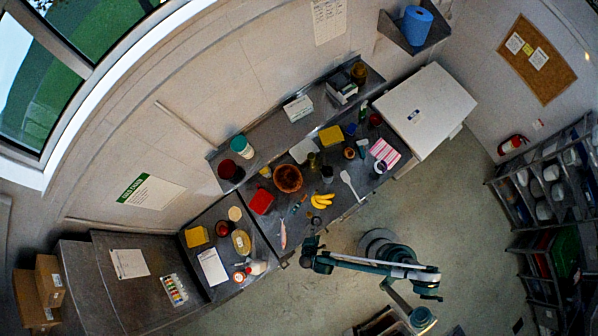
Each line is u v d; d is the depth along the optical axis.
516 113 1.490
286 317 2.091
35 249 0.477
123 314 0.682
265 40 0.770
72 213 0.653
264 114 1.177
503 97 1.569
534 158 1.263
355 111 1.758
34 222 0.432
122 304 0.724
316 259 1.050
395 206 2.301
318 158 1.683
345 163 1.640
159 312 0.939
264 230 1.577
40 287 0.333
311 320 2.046
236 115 1.056
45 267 0.401
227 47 0.693
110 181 0.759
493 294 1.697
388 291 1.222
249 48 0.759
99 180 0.698
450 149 2.380
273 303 2.162
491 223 2.001
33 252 0.465
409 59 1.705
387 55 1.429
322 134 1.643
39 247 0.506
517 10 0.794
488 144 2.167
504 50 1.214
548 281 1.029
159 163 0.937
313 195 1.579
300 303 2.127
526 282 1.461
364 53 1.247
